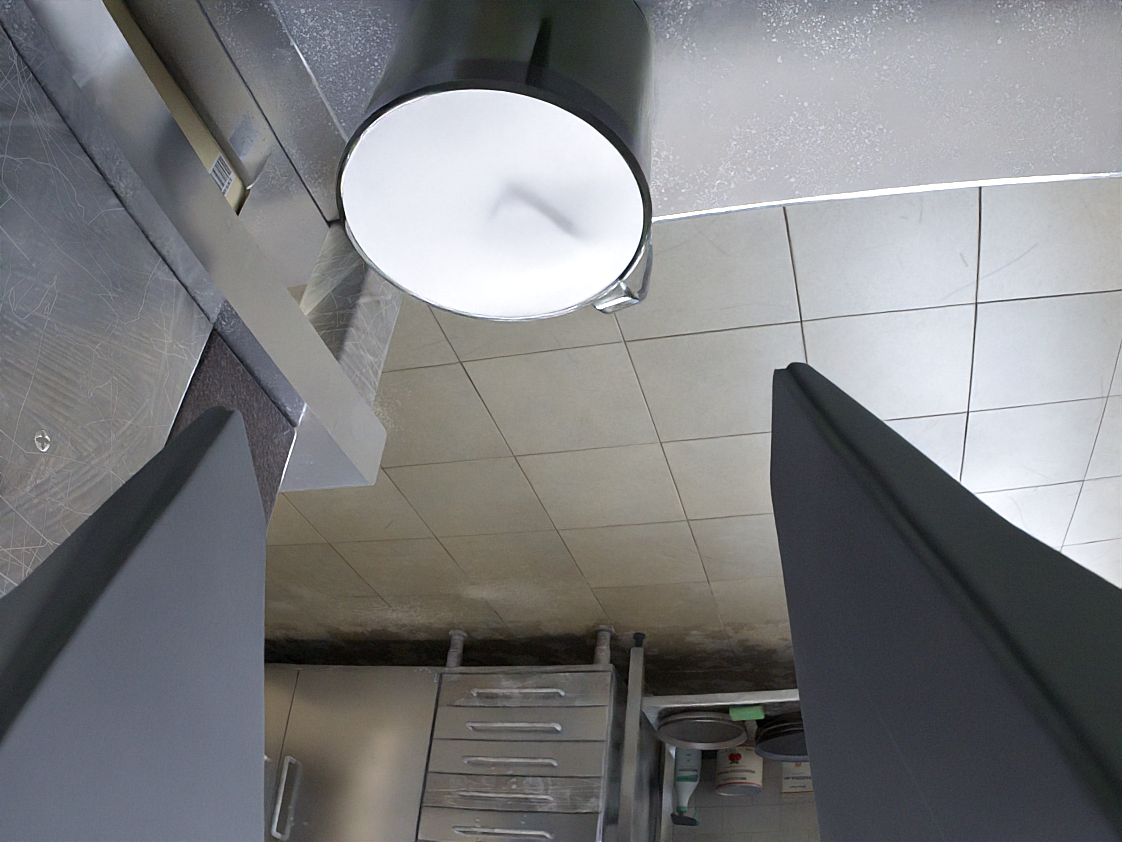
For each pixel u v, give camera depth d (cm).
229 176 48.6
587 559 242.5
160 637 5.4
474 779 250.2
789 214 143.7
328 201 51.2
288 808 257.6
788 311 161.6
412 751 259.7
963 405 177.1
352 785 257.5
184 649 5.8
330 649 317.6
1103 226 134.5
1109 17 24.9
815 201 34.0
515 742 254.2
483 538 238.6
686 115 31.4
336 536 246.4
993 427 181.8
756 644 279.1
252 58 43.3
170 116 32.3
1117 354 158.8
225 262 35.7
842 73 29.1
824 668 6.3
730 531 224.6
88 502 28.7
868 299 156.8
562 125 21.6
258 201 51.4
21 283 26.2
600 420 193.0
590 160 22.4
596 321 168.8
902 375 172.0
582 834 231.5
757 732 273.9
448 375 185.6
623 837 238.6
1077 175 30.7
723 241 150.1
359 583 269.1
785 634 271.6
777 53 28.9
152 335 32.9
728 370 176.2
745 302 161.0
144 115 30.7
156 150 31.5
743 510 216.2
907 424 184.0
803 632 6.8
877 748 5.3
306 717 276.5
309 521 241.3
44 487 26.7
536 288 26.0
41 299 27.1
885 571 5.1
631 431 195.1
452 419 197.6
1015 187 131.9
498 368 182.6
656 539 230.7
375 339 48.6
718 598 254.8
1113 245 137.4
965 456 190.9
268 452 40.0
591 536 232.4
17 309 26.0
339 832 248.6
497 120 21.5
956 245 143.8
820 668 6.4
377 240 25.1
